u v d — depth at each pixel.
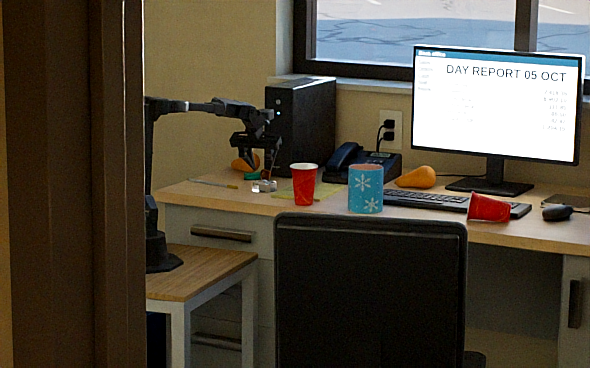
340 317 3.036
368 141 4.441
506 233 3.533
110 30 1.020
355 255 2.987
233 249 3.941
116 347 1.072
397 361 3.037
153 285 3.474
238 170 4.321
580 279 3.448
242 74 4.612
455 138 4.107
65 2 0.989
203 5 4.635
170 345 4.103
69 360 1.040
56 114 0.994
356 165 3.796
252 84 4.601
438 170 4.346
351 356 3.042
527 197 3.973
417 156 4.370
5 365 1.062
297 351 3.082
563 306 3.511
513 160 4.225
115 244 1.055
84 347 1.056
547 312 4.245
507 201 3.840
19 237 1.018
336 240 2.987
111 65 1.026
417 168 4.378
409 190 4.050
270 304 3.916
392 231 2.959
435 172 4.327
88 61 1.022
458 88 4.075
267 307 3.922
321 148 4.347
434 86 4.111
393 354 3.034
